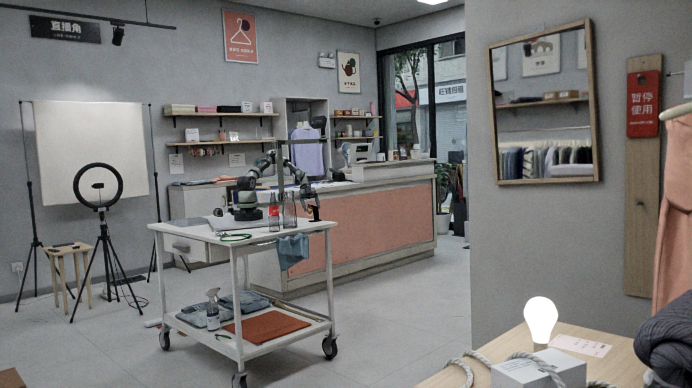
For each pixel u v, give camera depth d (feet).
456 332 10.606
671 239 3.926
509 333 3.388
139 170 15.919
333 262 14.307
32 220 13.928
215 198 17.565
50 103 14.093
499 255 6.741
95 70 15.813
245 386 8.091
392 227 16.045
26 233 14.696
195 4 18.048
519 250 6.520
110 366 9.700
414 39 22.944
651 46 5.194
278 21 20.600
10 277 14.465
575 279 6.025
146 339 11.024
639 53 5.280
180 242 8.972
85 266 13.230
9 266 14.436
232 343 8.593
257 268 13.842
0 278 14.297
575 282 6.028
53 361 10.064
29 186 13.833
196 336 9.165
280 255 8.322
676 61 5.048
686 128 3.727
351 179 15.948
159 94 17.274
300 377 8.869
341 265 14.583
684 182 3.781
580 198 5.882
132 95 16.641
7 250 14.386
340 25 23.009
